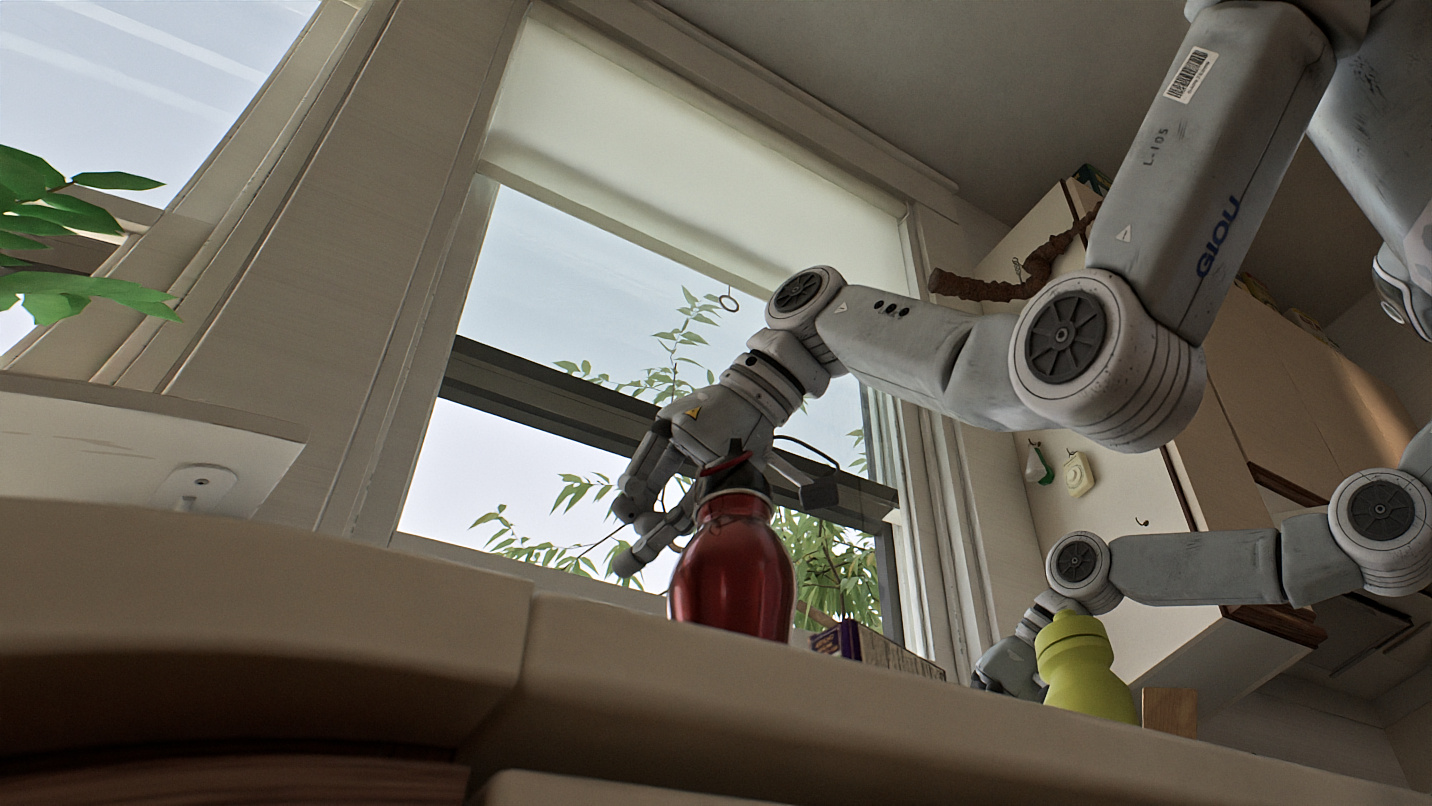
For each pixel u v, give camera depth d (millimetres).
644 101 1860
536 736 329
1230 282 620
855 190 2160
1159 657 1459
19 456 818
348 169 1244
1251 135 595
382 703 299
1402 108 627
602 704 327
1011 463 1840
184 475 853
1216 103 595
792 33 2141
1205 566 956
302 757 276
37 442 812
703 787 376
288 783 272
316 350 1062
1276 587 930
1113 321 570
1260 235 2830
